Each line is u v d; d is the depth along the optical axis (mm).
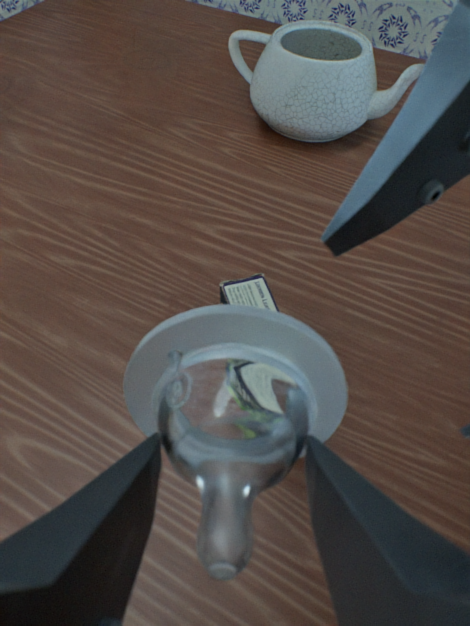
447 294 361
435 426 296
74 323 340
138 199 424
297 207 420
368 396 308
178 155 465
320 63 413
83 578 75
